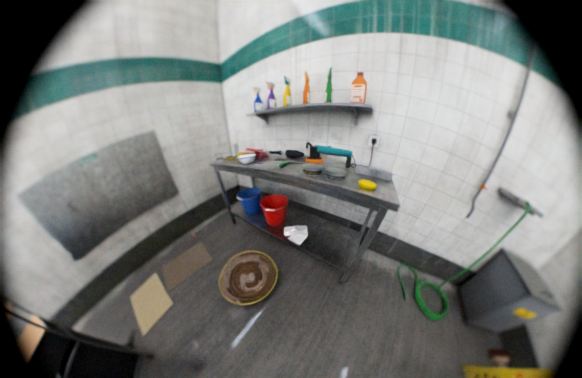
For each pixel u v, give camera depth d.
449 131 0.428
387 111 0.613
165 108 0.758
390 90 0.514
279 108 0.846
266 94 0.975
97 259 0.533
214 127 1.356
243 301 0.871
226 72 0.959
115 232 0.710
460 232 0.650
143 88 0.471
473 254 0.607
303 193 1.479
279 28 0.477
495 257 0.422
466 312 0.528
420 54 0.256
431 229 0.829
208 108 1.154
